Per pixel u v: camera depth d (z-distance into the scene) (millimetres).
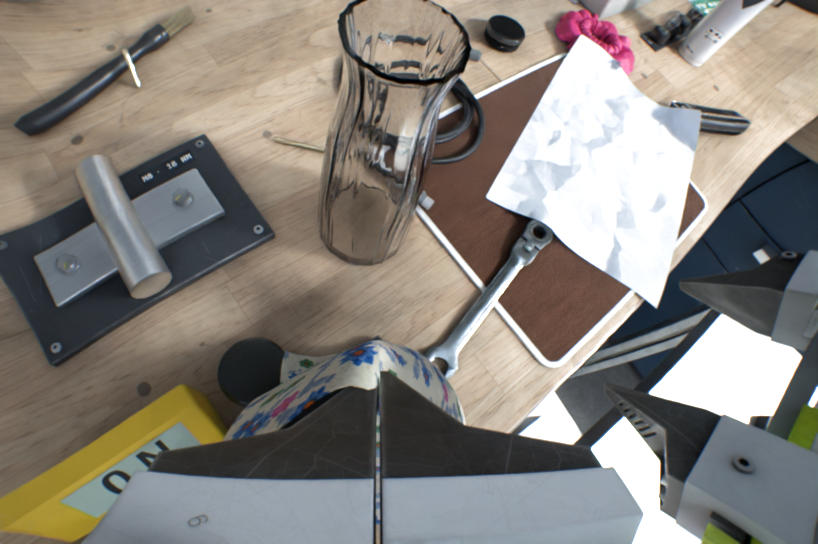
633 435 461
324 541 53
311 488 61
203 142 377
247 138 400
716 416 167
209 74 419
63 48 396
